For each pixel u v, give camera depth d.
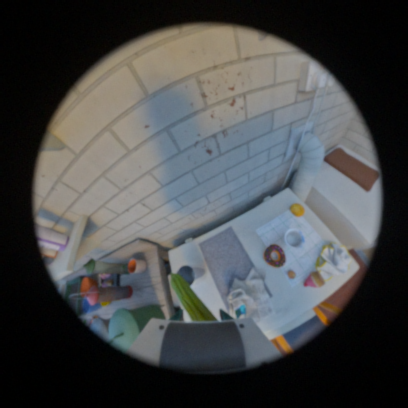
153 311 0.353
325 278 0.285
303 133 0.327
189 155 0.303
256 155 0.397
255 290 0.342
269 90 0.223
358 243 0.314
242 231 0.520
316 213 0.546
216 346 0.052
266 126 0.311
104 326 0.247
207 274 0.460
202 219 0.618
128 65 0.114
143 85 0.147
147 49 0.106
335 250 0.297
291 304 0.289
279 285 0.343
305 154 0.371
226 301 0.370
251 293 0.331
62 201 0.219
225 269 0.445
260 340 0.062
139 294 0.459
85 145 0.171
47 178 0.161
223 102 0.222
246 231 0.513
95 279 0.592
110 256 0.495
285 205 0.510
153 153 0.258
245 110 0.253
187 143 0.274
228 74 0.176
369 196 0.337
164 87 0.163
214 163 0.357
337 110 0.336
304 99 0.263
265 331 0.266
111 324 0.240
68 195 0.219
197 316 0.135
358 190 0.379
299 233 0.367
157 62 0.127
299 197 0.533
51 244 0.182
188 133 0.255
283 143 0.397
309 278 0.292
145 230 0.495
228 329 0.065
